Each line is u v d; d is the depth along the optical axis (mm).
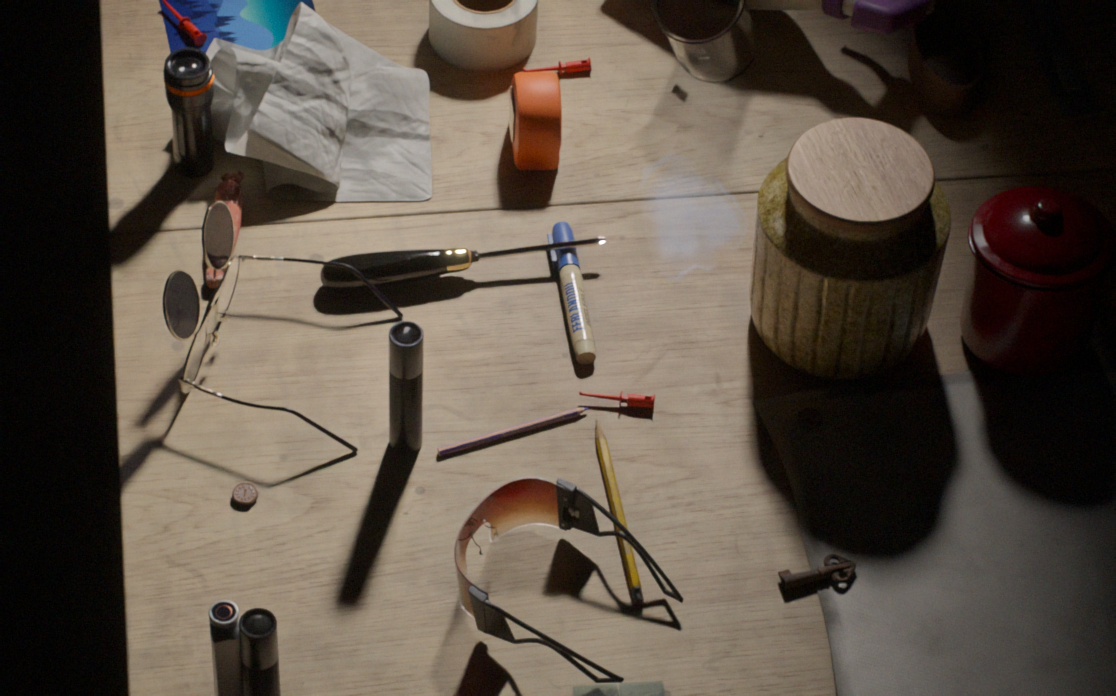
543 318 2309
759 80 2492
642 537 2173
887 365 2270
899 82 2496
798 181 2186
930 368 2290
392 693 2076
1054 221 2215
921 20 2464
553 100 2373
